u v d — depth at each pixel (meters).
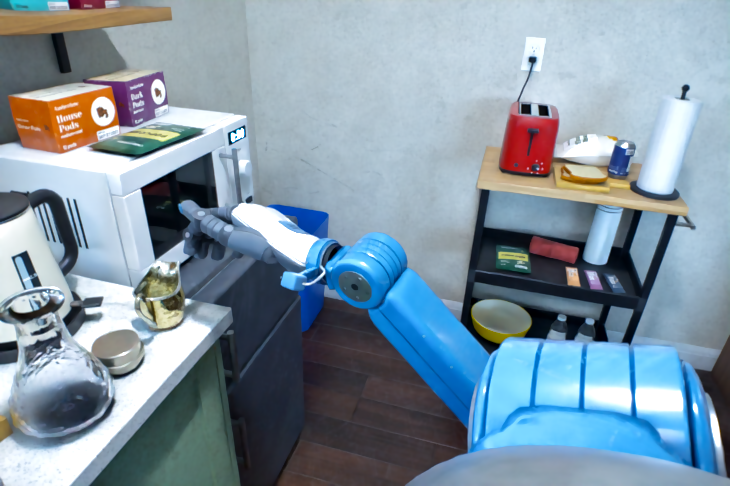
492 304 2.092
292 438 1.601
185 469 0.860
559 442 0.206
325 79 1.967
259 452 1.340
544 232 2.012
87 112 0.940
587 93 1.730
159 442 0.769
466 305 1.797
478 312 2.074
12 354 0.705
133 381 0.694
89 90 0.944
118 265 0.935
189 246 0.739
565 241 1.957
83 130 0.941
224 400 0.945
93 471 0.582
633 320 1.642
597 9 1.602
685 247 1.881
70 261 0.843
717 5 1.511
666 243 1.493
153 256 0.956
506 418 0.250
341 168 2.129
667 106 1.374
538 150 1.541
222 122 1.146
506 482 0.126
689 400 0.232
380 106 1.956
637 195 1.484
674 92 1.650
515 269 1.787
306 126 2.084
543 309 2.179
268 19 1.919
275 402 1.394
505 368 0.268
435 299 0.639
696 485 0.120
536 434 0.216
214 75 1.799
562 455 0.139
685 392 0.228
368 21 1.822
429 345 0.610
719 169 1.720
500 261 1.829
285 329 1.371
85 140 0.951
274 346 1.314
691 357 2.072
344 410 1.826
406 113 1.940
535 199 1.958
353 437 1.721
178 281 0.785
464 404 0.636
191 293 0.989
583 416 0.225
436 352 0.611
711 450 0.219
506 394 0.256
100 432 0.613
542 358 0.268
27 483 0.547
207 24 1.705
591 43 1.654
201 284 1.019
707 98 1.630
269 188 2.279
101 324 0.803
